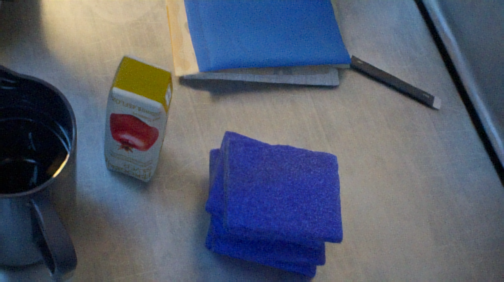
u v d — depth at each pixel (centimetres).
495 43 69.6
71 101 61.8
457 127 70.6
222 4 68.6
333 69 69.5
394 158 67.0
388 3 76.3
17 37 63.6
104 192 58.6
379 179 65.5
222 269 57.9
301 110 67.1
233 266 58.2
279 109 66.6
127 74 51.7
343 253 61.1
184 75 65.4
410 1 77.2
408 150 67.9
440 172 67.5
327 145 66.0
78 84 62.8
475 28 72.0
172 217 59.0
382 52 72.9
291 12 70.2
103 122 61.6
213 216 56.6
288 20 69.6
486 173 68.8
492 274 63.6
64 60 63.6
